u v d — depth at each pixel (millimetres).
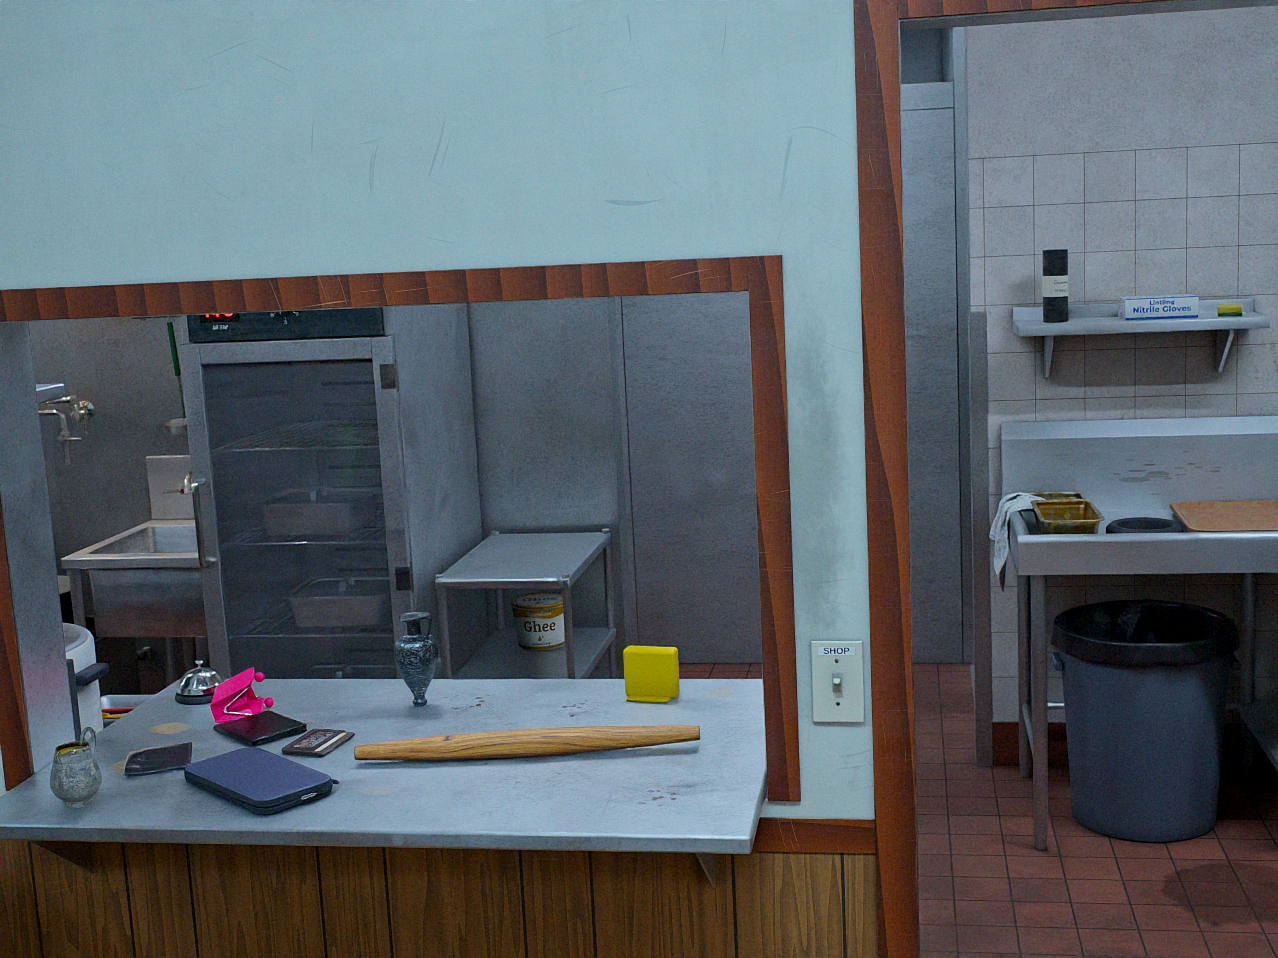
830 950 2211
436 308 4829
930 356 6237
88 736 2882
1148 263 4898
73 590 4908
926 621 6419
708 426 6430
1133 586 5073
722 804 2104
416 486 4596
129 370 5427
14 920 2420
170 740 2488
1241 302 4857
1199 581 5036
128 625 4955
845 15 1996
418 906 2304
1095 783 4615
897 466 2076
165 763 2360
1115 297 4931
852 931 2201
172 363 5397
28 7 2170
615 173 2077
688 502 6497
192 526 5336
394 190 2130
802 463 2102
